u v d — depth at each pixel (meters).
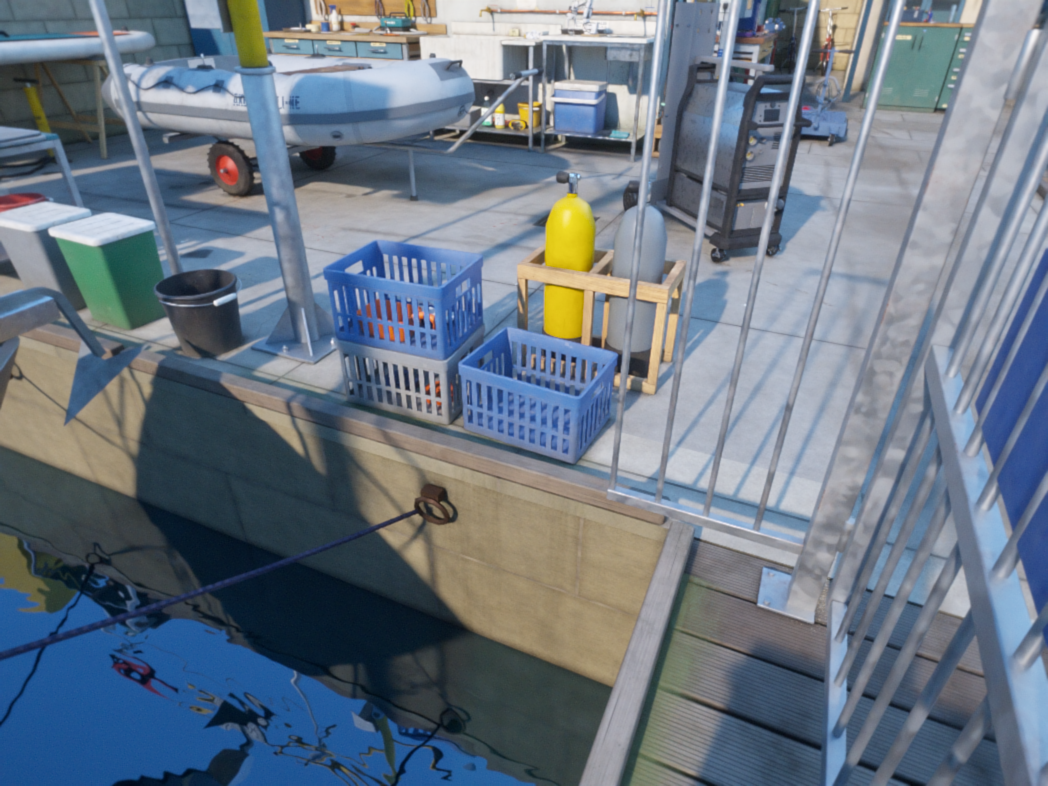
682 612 1.403
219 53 6.434
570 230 2.071
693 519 1.432
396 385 2.148
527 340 2.064
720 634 1.356
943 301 0.969
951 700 1.233
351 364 2.023
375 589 2.358
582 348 1.977
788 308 2.793
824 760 1.046
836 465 1.206
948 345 0.988
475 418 1.941
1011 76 0.834
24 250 2.565
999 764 1.129
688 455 1.886
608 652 1.980
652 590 1.379
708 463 1.854
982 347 0.785
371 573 2.316
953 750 0.593
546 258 2.180
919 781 1.105
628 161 5.286
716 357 2.404
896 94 7.770
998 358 0.727
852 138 6.266
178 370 2.176
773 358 2.402
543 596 1.976
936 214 0.944
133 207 4.016
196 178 4.663
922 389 1.036
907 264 0.992
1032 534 0.546
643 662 1.229
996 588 0.582
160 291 2.325
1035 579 0.523
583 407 1.773
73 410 1.909
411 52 5.686
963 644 0.645
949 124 0.886
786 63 12.654
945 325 0.976
